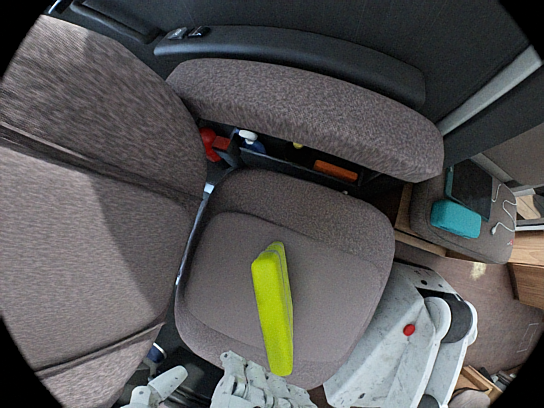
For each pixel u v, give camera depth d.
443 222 0.321
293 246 0.360
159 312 0.270
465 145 0.212
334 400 0.372
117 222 0.166
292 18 0.184
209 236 0.378
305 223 0.369
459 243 0.360
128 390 0.580
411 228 0.450
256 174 0.386
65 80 0.066
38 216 0.076
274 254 0.206
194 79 0.187
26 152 0.058
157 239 0.236
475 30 0.075
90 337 0.125
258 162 0.718
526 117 0.085
